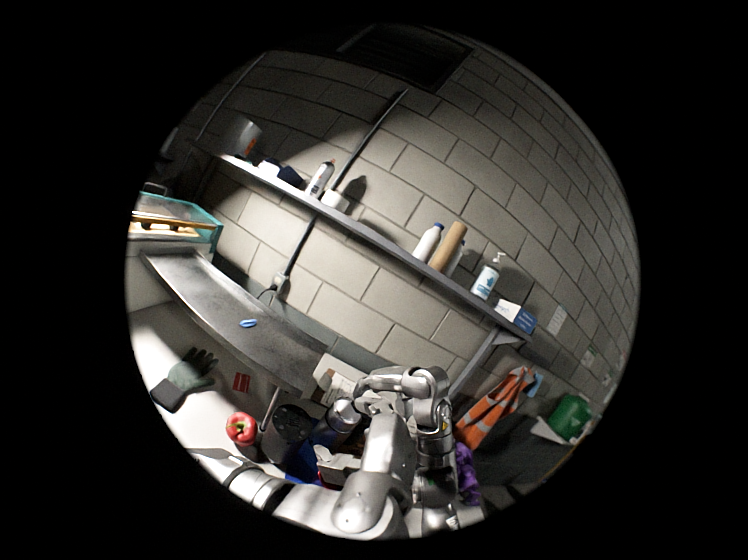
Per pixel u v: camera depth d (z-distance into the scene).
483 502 0.964
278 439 0.273
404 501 0.097
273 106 0.734
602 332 0.973
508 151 0.798
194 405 0.286
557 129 0.763
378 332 0.909
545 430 0.951
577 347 0.974
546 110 0.744
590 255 0.882
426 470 0.212
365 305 0.897
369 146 0.793
